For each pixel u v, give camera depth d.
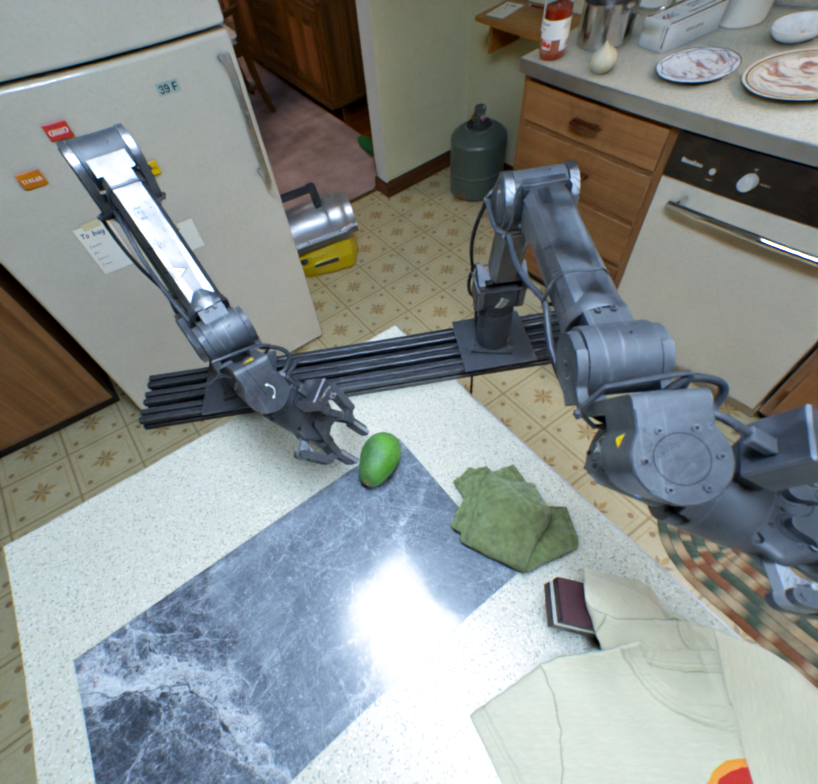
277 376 0.637
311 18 3.193
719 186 1.479
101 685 0.701
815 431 0.317
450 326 2.325
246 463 0.888
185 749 0.647
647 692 0.617
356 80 3.477
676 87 1.534
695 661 0.623
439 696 0.648
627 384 0.359
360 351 0.989
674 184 1.578
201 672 0.693
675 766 0.578
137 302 1.704
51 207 1.416
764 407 1.757
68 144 0.651
